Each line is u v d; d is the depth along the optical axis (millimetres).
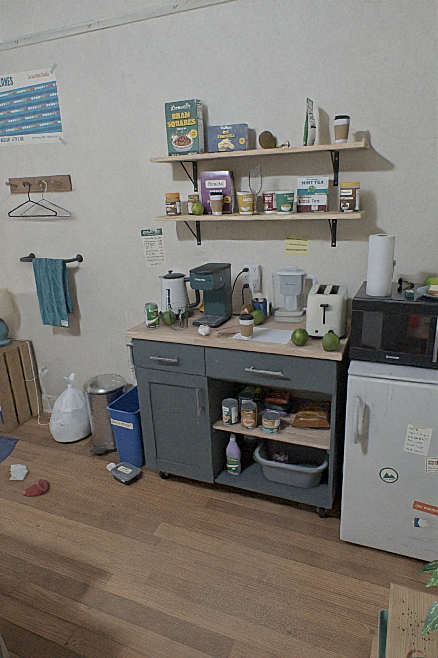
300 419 2084
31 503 2341
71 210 2691
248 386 2376
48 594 1810
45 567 1942
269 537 2045
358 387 1710
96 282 2785
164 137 2316
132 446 2540
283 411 2203
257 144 2142
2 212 2913
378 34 1819
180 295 2265
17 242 2942
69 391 2879
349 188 1887
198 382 2086
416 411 1654
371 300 1704
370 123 1928
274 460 2231
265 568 1883
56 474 2570
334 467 2011
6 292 2974
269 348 1868
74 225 2717
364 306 1718
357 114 1937
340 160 2020
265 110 2080
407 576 1814
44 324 2895
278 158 2124
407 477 1749
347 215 1882
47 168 2666
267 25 1968
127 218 2554
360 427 1758
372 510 1853
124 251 2631
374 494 1826
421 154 1888
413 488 1754
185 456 2271
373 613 1667
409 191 1949
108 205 2577
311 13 1888
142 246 2572
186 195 2367
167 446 2298
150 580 1852
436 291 1664
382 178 1975
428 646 877
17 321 3173
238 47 2042
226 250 2374
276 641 1583
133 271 2650
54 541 2081
